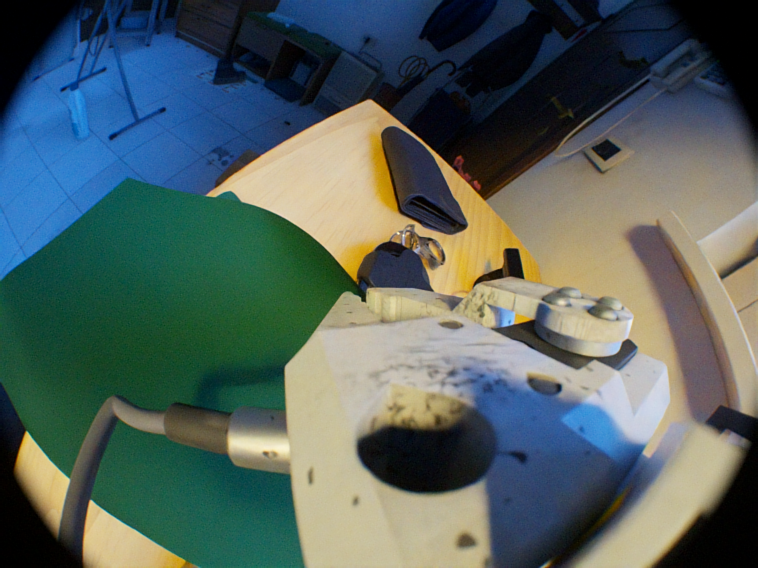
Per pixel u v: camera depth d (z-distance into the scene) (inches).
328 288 4.36
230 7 37.26
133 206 3.73
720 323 3.29
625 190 10.98
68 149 20.74
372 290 4.07
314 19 50.47
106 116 26.93
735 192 3.45
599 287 10.38
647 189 9.33
